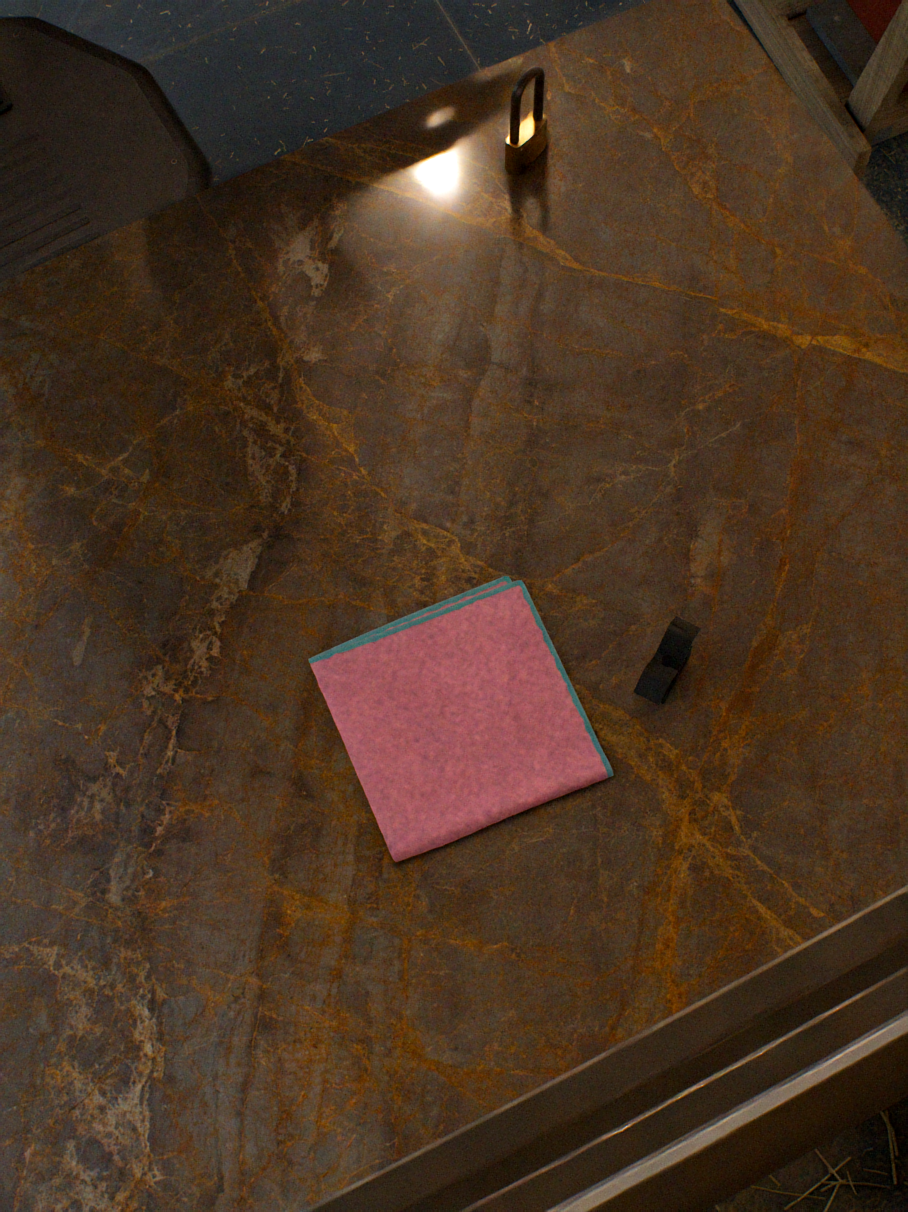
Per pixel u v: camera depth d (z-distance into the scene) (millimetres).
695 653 1415
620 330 1515
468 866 1357
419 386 1496
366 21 2589
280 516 1455
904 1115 2054
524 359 1505
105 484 1465
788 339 1512
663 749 1388
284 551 1445
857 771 1382
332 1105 1294
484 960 1332
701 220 1553
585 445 1477
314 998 1322
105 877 1353
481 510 1457
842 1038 692
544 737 1387
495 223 1551
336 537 1449
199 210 1556
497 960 1332
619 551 1445
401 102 2538
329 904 1346
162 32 2583
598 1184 673
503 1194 672
